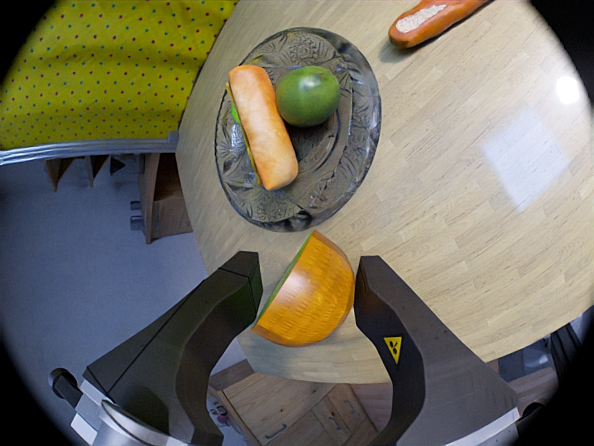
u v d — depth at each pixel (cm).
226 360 117.1
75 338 60.1
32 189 69.3
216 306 6.2
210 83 43.4
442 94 12.8
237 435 81.6
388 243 18.7
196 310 5.9
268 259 32.4
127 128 52.3
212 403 76.6
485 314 11.4
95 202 113.0
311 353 27.9
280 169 20.5
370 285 6.9
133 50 31.1
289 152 20.6
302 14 21.3
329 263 7.3
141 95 44.6
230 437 78.3
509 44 6.1
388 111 16.9
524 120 7.7
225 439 75.5
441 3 7.9
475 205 12.4
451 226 14.2
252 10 29.5
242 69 17.4
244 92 18.2
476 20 7.4
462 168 12.9
